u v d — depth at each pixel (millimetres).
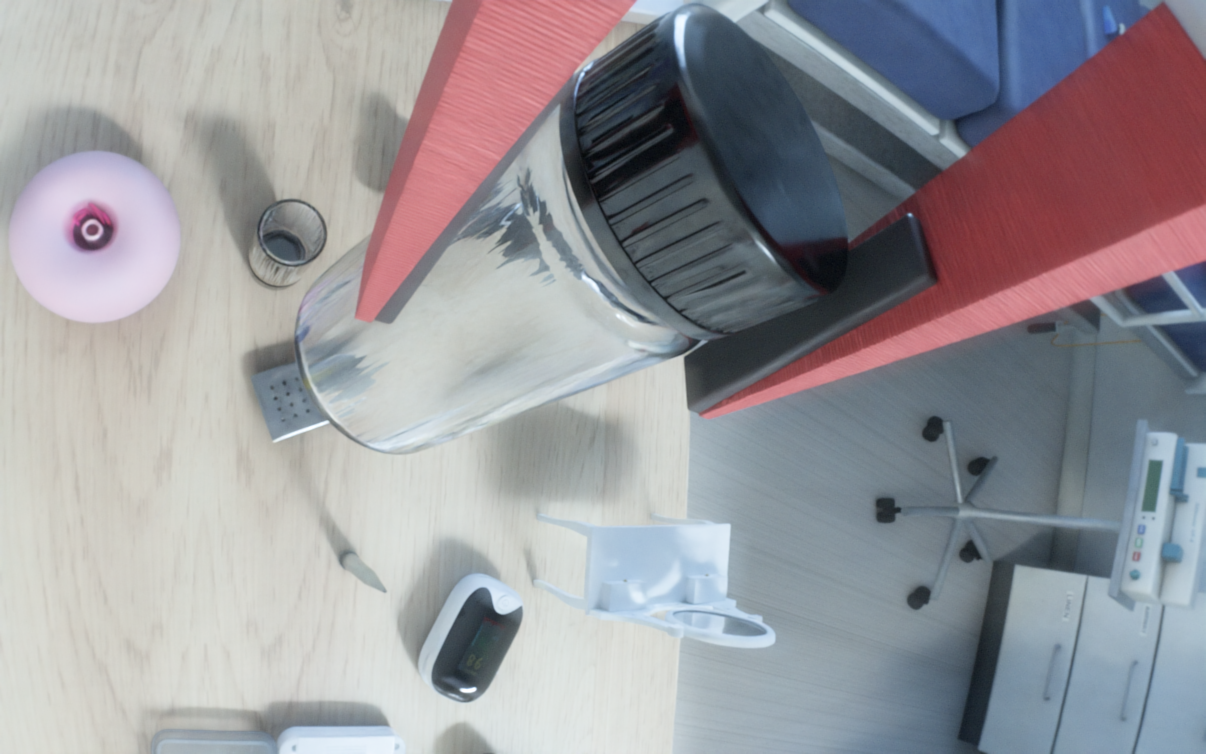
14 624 267
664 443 423
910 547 1876
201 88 301
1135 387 2142
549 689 390
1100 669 1664
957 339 59
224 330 310
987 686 2013
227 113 307
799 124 61
